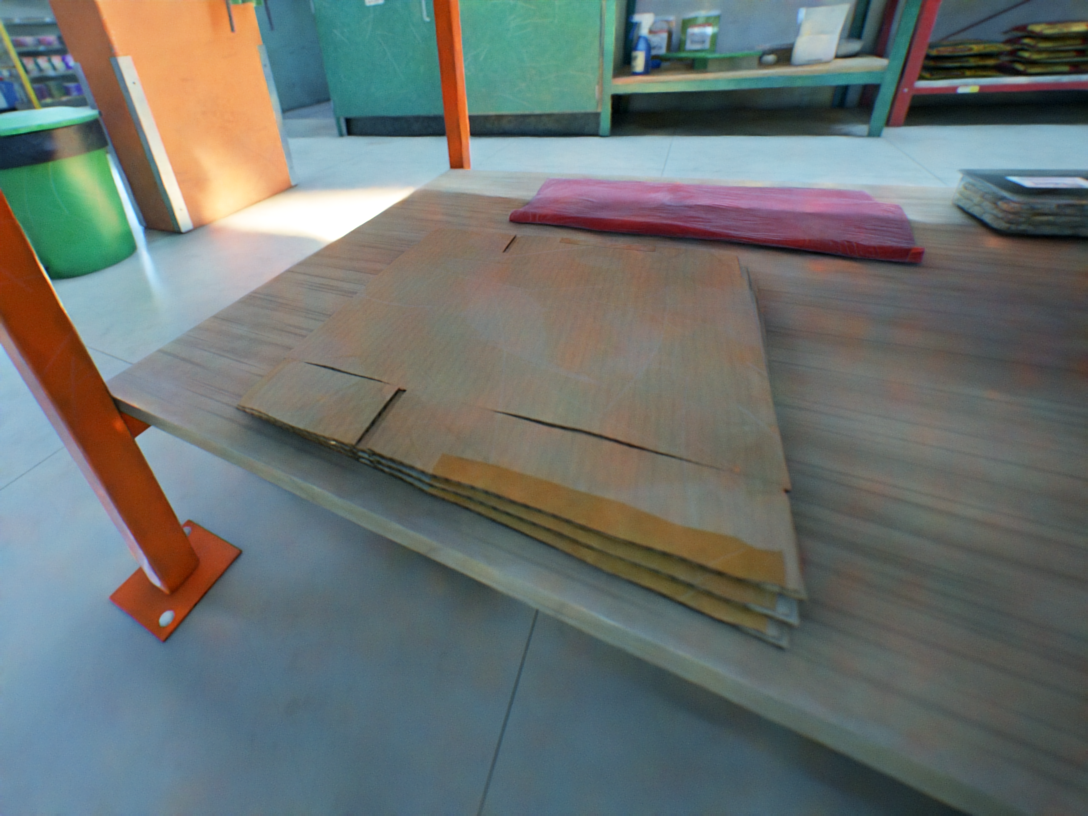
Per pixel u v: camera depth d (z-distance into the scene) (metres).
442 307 0.368
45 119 0.956
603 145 1.710
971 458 0.232
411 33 1.989
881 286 0.374
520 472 0.226
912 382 0.281
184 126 1.238
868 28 1.756
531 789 0.283
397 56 2.065
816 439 0.251
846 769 0.278
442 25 0.736
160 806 0.292
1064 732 0.146
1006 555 0.192
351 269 0.501
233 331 0.411
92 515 0.490
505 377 0.287
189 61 1.230
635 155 1.545
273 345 0.384
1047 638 0.167
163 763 0.310
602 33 1.679
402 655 0.351
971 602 0.179
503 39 1.826
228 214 1.390
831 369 0.297
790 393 0.282
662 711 0.309
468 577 0.397
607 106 1.772
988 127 1.434
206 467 0.533
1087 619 0.171
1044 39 1.367
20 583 0.431
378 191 1.464
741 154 1.435
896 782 0.271
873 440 0.247
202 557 0.433
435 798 0.284
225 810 0.288
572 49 1.728
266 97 1.462
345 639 0.365
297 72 3.803
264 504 0.482
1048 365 0.282
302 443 0.285
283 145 1.543
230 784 0.298
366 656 0.353
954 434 0.246
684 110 2.147
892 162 1.233
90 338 0.821
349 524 0.452
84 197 1.038
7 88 7.572
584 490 0.214
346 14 2.091
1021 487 0.217
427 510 0.236
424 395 0.280
